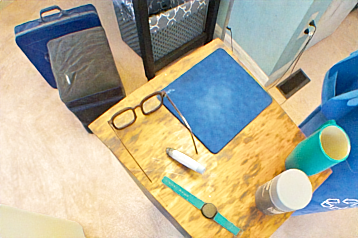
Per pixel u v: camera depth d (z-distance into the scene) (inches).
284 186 9.69
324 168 10.36
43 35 20.74
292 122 12.94
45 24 19.79
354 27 41.43
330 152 10.97
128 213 33.05
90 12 20.75
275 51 28.59
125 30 28.65
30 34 19.71
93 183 31.99
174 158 11.25
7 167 29.43
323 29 33.25
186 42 30.96
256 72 34.20
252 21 27.01
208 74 11.77
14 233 16.28
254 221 12.54
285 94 37.67
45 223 21.57
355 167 15.70
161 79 11.40
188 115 11.61
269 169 12.67
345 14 32.83
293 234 38.33
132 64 32.58
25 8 28.35
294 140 12.97
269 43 28.18
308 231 38.91
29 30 19.45
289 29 24.24
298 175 9.82
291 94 37.80
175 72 11.54
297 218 38.43
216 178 12.08
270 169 12.68
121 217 32.87
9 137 29.33
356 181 17.06
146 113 11.06
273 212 11.49
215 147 11.92
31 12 28.66
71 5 30.06
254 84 12.31
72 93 22.48
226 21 23.07
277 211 11.01
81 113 25.92
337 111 14.64
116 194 32.66
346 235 40.62
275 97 37.34
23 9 28.28
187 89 11.57
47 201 30.76
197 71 11.65
